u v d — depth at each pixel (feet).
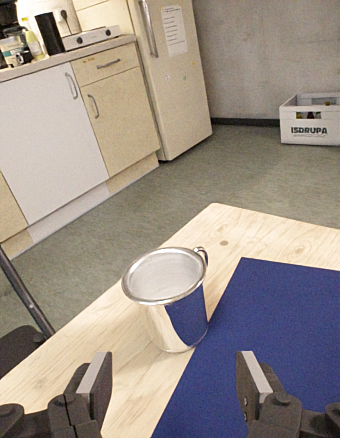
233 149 8.494
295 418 0.352
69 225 6.983
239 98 9.538
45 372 0.944
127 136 7.468
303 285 1.004
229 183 7.005
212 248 1.252
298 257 1.111
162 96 7.765
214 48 9.255
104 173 7.223
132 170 8.052
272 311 0.949
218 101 10.051
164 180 7.833
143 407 0.797
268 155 7.741
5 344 2.426
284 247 1.168
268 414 0.359
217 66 9.477
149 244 5.768
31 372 0.954
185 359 0.882
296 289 0.997
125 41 6.857
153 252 0.955
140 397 0.820
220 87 9.760
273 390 0.432
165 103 7.878
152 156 8.431
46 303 5.049
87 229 6.677
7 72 5.389
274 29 7.988
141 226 6.325
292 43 7.886
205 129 9.138
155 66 7.436
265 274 1.077
